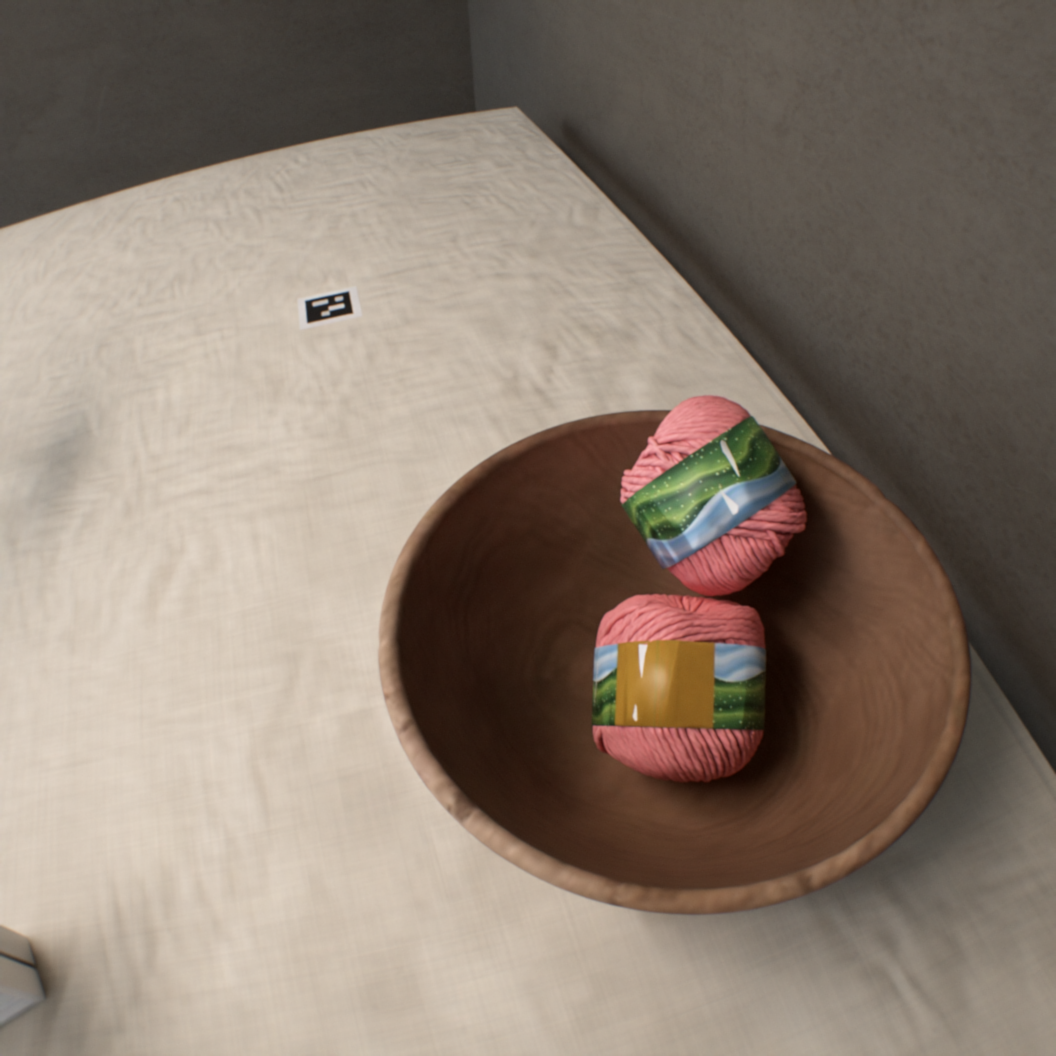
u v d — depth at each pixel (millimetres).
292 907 387
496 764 373
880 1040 323
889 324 593
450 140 1080
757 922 372
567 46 1082
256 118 1612
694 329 717
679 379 667
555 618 457
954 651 327
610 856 336
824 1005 339
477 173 985
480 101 1690
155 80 1466
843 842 286
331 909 387
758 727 360
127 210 1016
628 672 365
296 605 523
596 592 467
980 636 570
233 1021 344
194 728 462
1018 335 457
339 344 726
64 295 855
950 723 303
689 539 368
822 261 658
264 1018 346
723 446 360
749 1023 337
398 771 441
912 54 462
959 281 497
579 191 932
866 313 619
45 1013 341
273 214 943
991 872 374
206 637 508
